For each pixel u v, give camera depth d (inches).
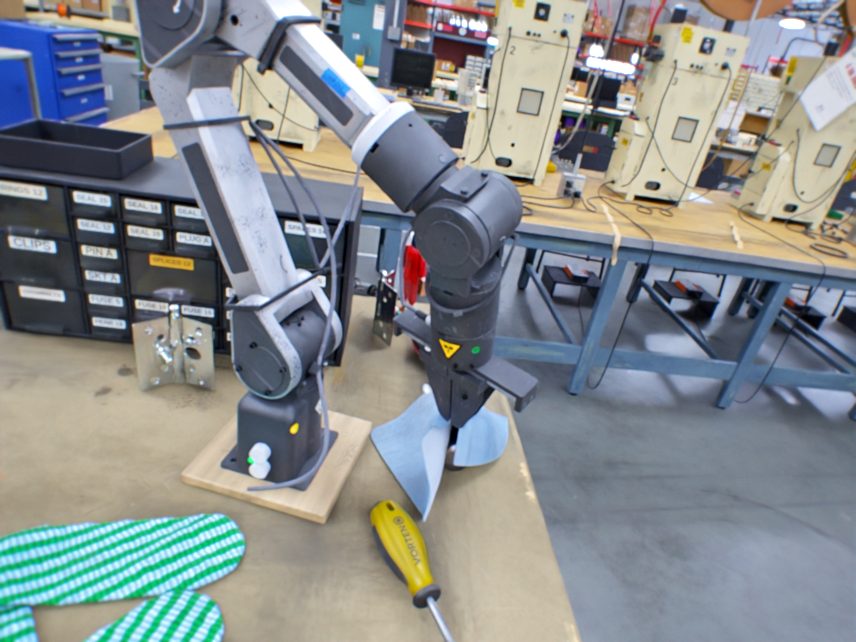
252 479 20.31
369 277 123.29
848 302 166.76
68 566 16.46
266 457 19.41
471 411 19.82
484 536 20.44
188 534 17.88
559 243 79.77
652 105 94.32
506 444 25.41
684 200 100.21
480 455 22.50
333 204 26.56
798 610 61.77
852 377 97.50
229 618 16.12
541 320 118.45
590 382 98.82
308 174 79.44
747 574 65.25
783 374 95.89
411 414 25.50
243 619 16.16
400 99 183.47
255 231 17.81
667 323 128.60
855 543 73.04
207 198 17.23
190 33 14.31
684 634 56.73
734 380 95.16
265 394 18.65
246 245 17.55
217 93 16.92
